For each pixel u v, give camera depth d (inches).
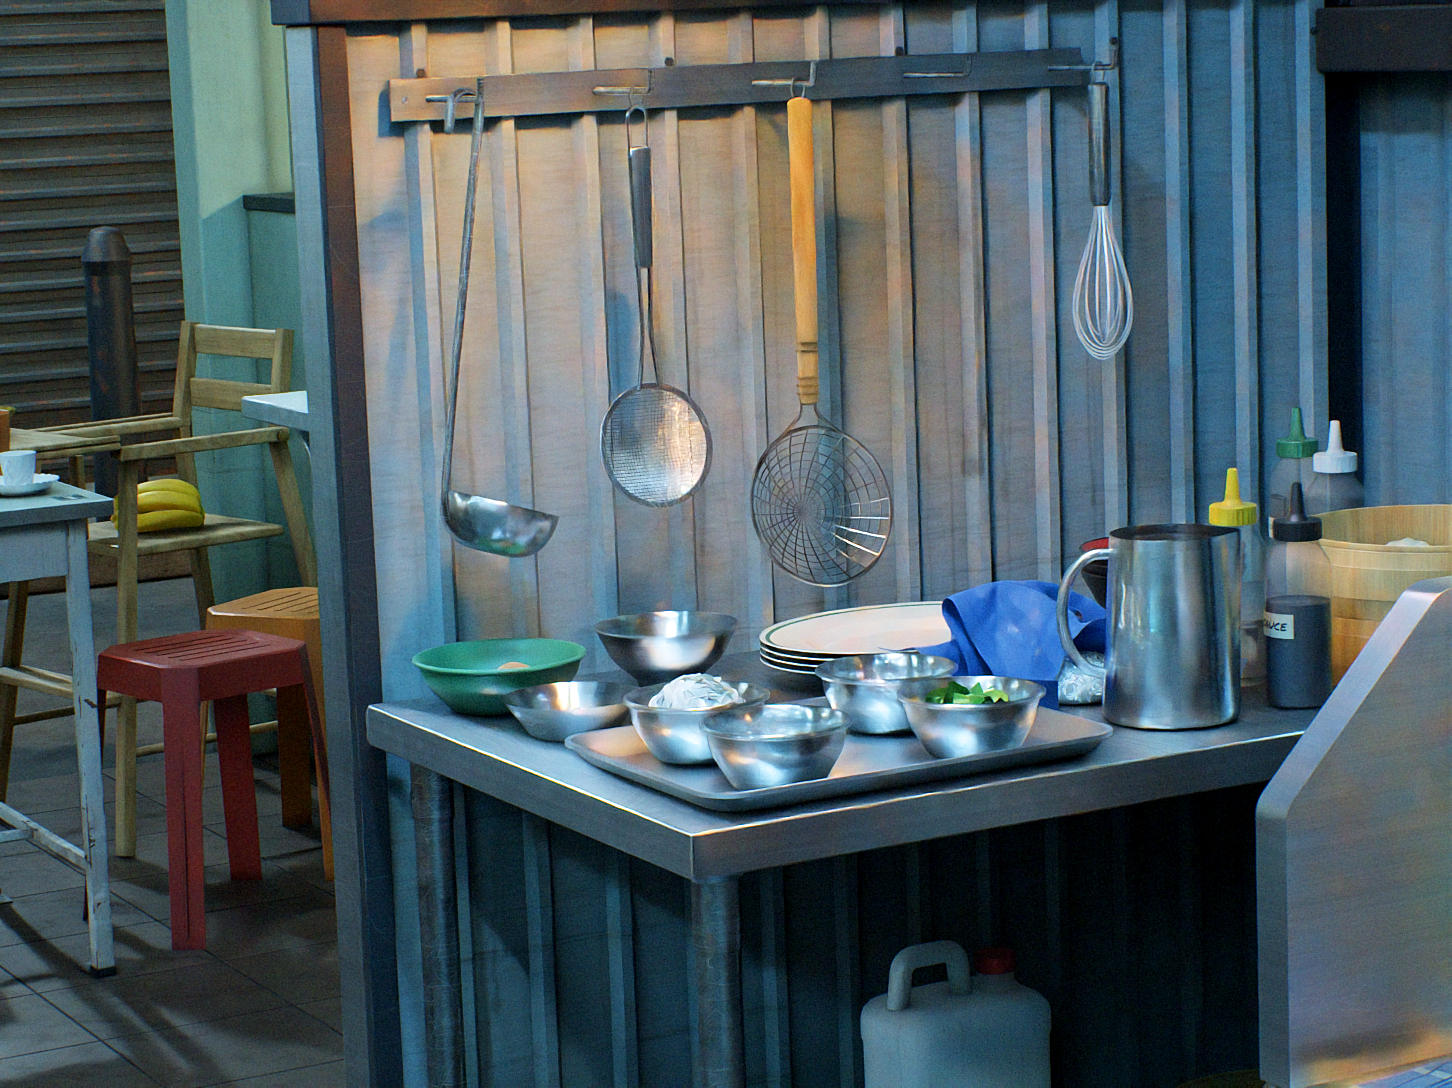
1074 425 147.11
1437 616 81.38
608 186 135.01
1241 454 151.40
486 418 133.61
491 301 133.14
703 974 110.83
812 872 143.30
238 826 232.26
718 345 138.23
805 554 136.42
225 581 269.44
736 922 110.58
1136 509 149.21
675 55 135.61
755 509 139.53
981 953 138.39
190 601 348.09
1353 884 81.08
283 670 219.71
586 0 132.66
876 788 112.89
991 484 145.40
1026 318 145.28
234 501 269.03
